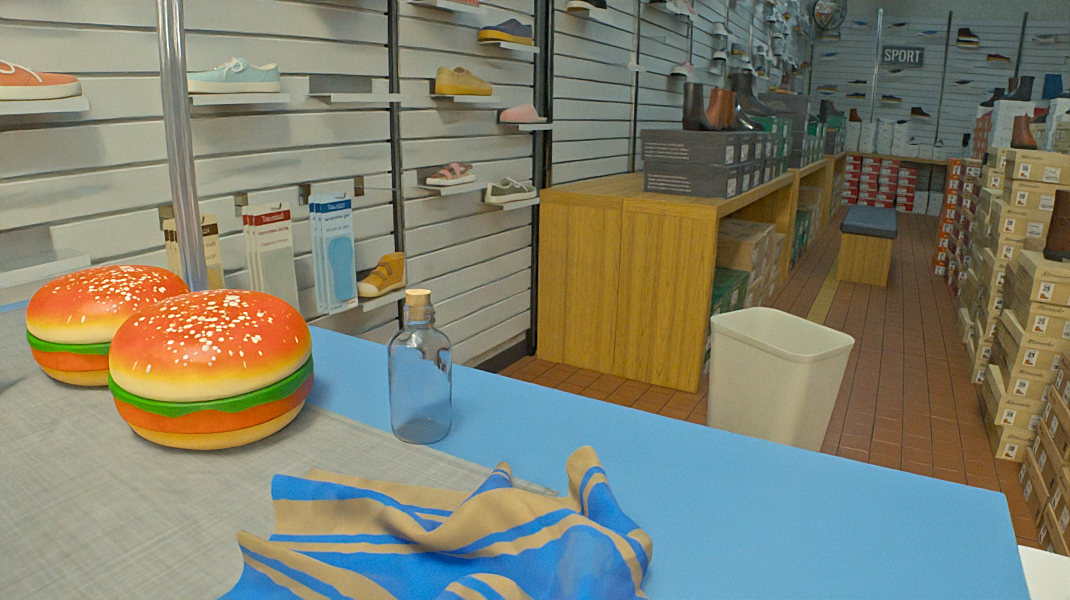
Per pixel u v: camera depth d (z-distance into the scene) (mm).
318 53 1553
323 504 302
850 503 327
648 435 408
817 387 1694
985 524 299
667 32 3624
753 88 5824
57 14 998
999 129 5139
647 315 2505
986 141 5560
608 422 426
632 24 3174
